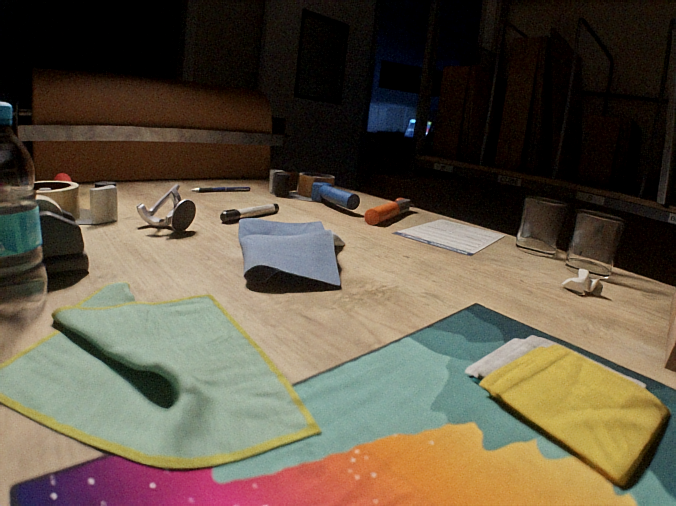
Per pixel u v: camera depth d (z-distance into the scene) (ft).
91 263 1.251
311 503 0.512
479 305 1.282
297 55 7.111
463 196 5.767
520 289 1.481
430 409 0.745
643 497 0.524
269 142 3.514
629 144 3.936
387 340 1.006
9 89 15.652
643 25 4.442
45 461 0.494
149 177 2.914
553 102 4.176
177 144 2.994
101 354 0.778
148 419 0.625
